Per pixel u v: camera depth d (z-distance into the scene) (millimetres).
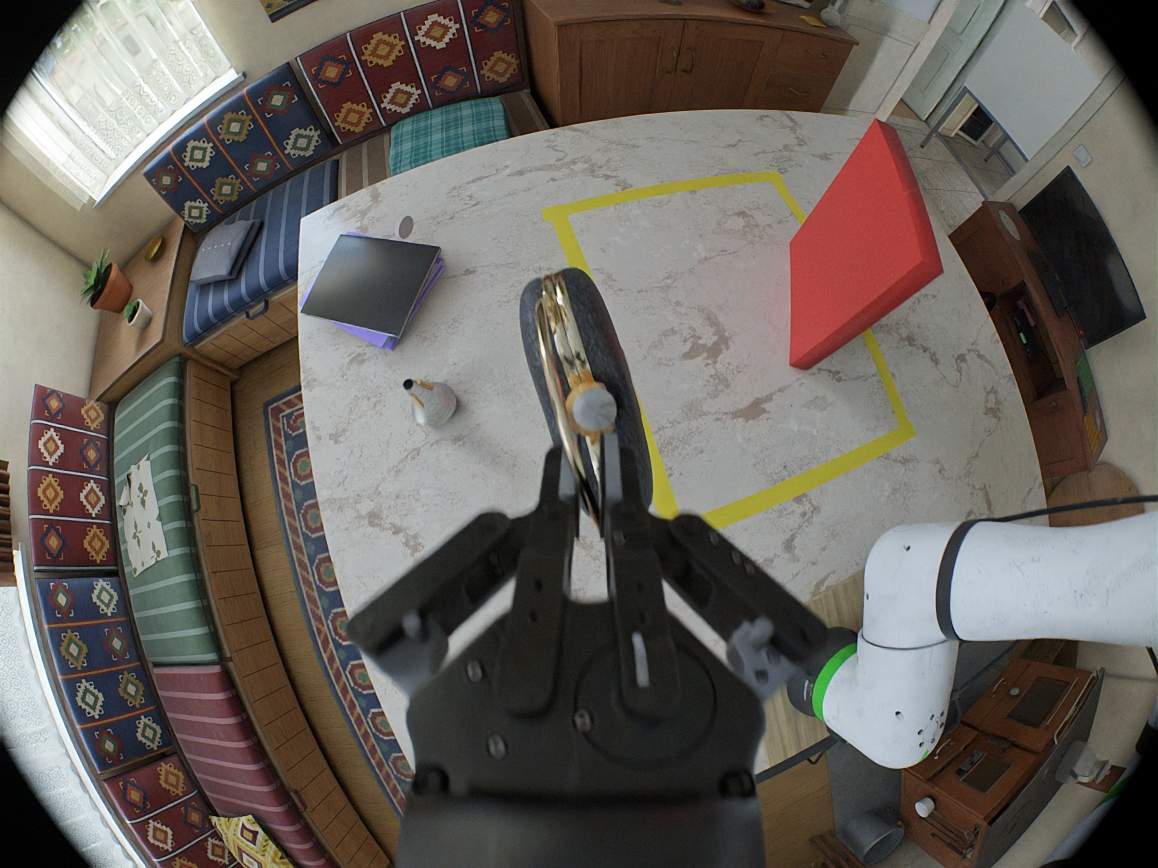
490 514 119
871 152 363
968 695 1058
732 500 567
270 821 646
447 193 685
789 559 547
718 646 523
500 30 925
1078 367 817
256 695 903
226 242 999
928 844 564
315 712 1122
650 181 687
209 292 1029
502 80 1130
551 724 71
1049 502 1123
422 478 576
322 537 1265
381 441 587
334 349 620
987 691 907
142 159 675
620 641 82
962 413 592
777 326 623
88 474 753
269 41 649
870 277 386
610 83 1044
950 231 1584
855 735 316
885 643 318
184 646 783
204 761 676
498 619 94
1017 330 1094
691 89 1121
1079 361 824
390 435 589
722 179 692
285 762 840
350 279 605
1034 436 1082
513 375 607
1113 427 706
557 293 205
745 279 641
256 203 1111
